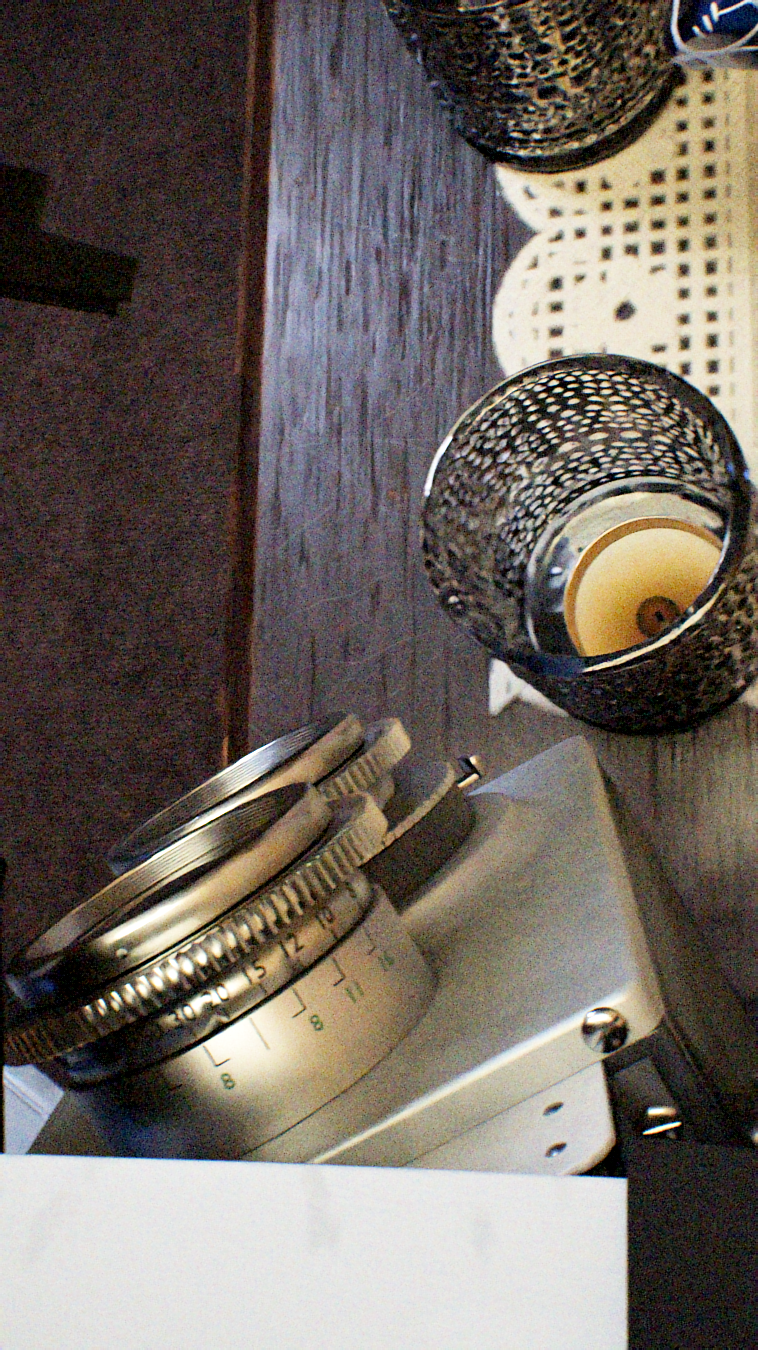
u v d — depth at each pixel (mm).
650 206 415
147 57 1422
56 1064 1148
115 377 1369
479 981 160
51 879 1298
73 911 175
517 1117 136
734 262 406
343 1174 80
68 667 1330
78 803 1304
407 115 442
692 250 410
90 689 1320
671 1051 138
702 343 404
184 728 1289
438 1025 154
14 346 1405
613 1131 125
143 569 1327
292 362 438
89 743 1311
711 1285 69
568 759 231
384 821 164
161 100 1409
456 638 410
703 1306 68
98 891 178
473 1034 147
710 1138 139
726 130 413
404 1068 148
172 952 148
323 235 443
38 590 1352
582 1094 133
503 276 425
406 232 435
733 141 412
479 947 170
